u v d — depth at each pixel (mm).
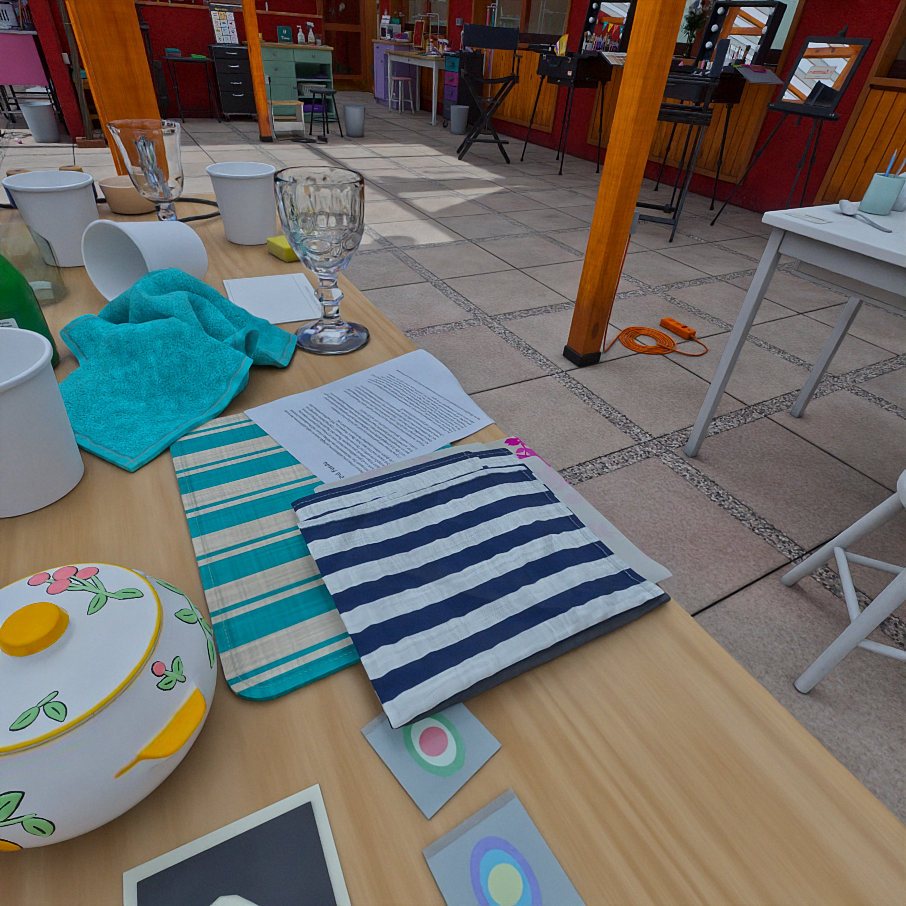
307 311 656
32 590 239
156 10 6063
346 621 301
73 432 436
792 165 4281
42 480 369
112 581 246
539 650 292
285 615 318
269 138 5775
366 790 252
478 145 6446
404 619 304
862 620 1049
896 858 244
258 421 467
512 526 369
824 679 1182
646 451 1805
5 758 191
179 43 6309
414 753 265
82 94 4861
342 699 285
